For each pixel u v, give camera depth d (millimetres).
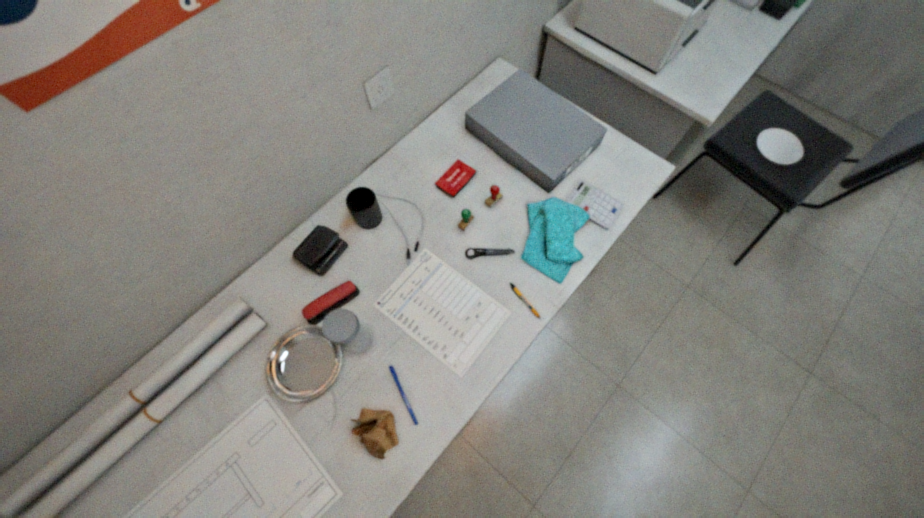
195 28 634
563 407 1672
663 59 1329
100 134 626
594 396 1690
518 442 1619
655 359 1751
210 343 965
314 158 1015
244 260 1053
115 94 608
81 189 654
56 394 867
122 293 834
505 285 1055
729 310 1840
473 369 971
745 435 1635
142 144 681
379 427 913
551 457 1598
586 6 1378
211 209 872
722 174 2131
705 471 1583
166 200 778
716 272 1912
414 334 1002
